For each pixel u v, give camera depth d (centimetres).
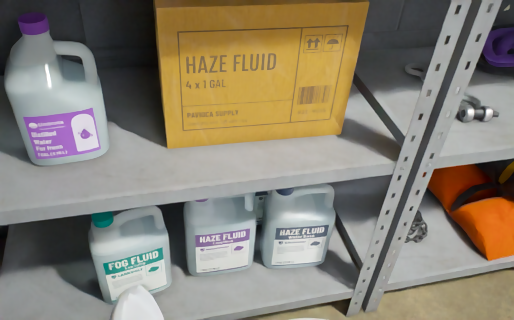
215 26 77.8
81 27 107.5
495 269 133.4
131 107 102.6
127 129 96.6
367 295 127.7
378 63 124.5
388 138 99.4
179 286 119.9
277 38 81.5
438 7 127.2
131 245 104.2
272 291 120.4
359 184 153.2
